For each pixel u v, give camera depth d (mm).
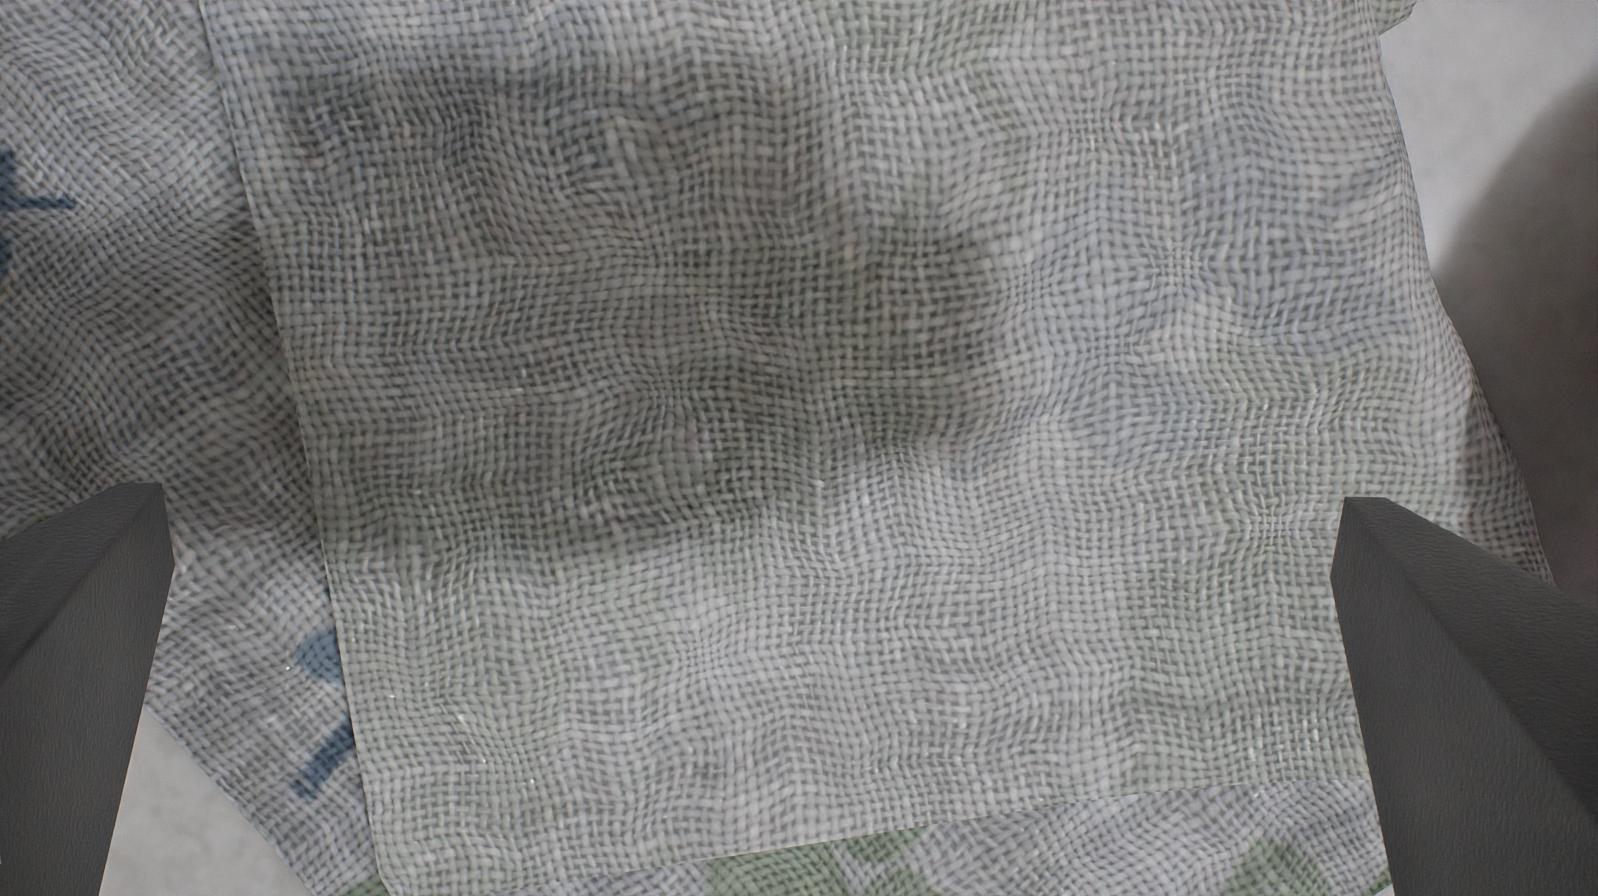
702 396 210
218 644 216
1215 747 224
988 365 205
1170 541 216
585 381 210
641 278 205
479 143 201
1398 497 211
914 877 227
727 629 219
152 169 202
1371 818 229
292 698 218
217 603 216
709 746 221
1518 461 224
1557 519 225
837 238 201
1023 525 215
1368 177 201
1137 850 228
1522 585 118
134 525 125
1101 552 217
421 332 208
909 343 204
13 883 106
